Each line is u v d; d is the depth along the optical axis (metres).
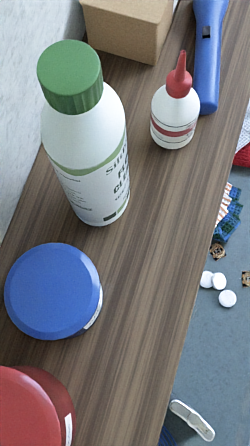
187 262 0.444
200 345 0.969
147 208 0.461
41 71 0.258
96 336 0.427
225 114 0.488
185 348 0.968
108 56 0.512
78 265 0.377
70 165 0.309
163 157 0.476
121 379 0.415
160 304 0.433
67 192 0.378
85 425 0.406
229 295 0.986
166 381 0.414
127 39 0.479
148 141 0.482
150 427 0.404
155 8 0.444
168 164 0.474
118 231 0.455
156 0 0.447
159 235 0.453
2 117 0.380
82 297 0.369
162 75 0.504
